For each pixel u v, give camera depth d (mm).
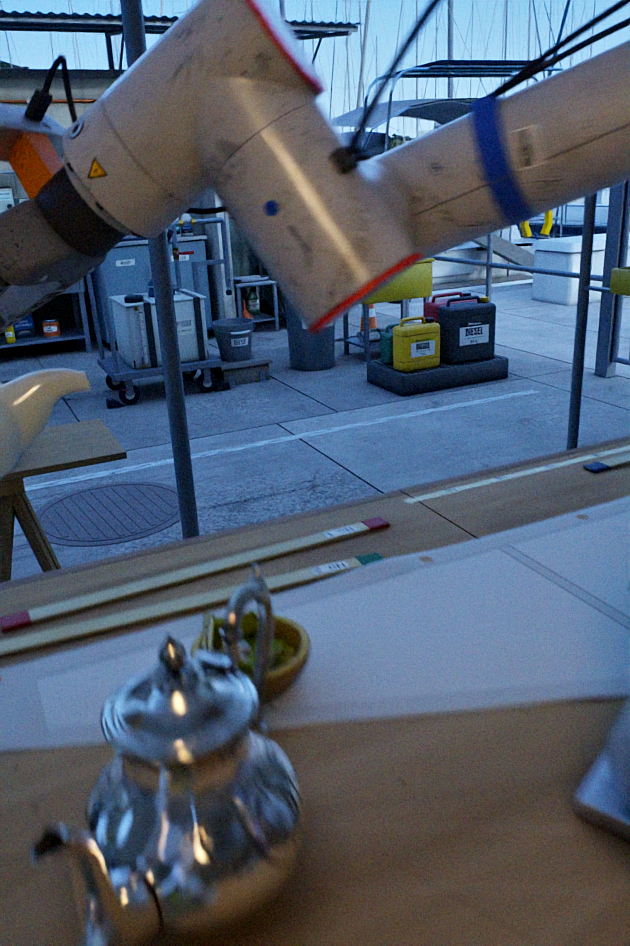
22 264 453
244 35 397
